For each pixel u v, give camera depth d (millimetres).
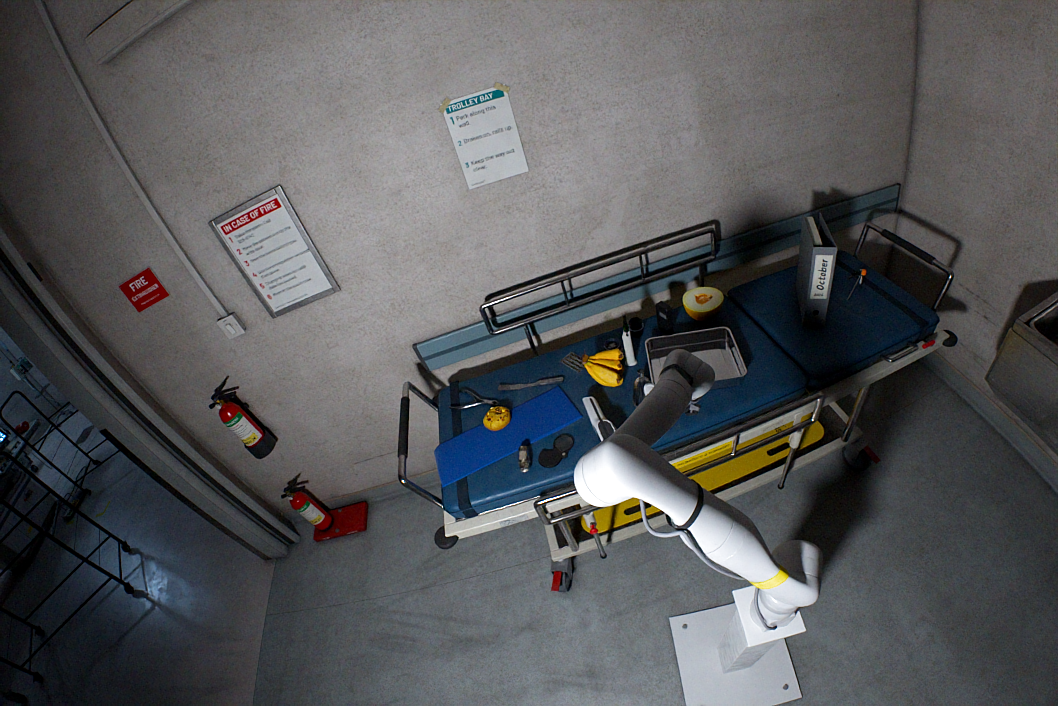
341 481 2153
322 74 1080
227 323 1460
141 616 1940
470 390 1591
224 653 1687
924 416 1607
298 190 1271
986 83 983
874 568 1252
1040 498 1074
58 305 1144
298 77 1069
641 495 539
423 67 1127
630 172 1431
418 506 2173
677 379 730
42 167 973
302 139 1180
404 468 1217
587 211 1496
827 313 1333
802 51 1217
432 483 2262
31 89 820
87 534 2685
